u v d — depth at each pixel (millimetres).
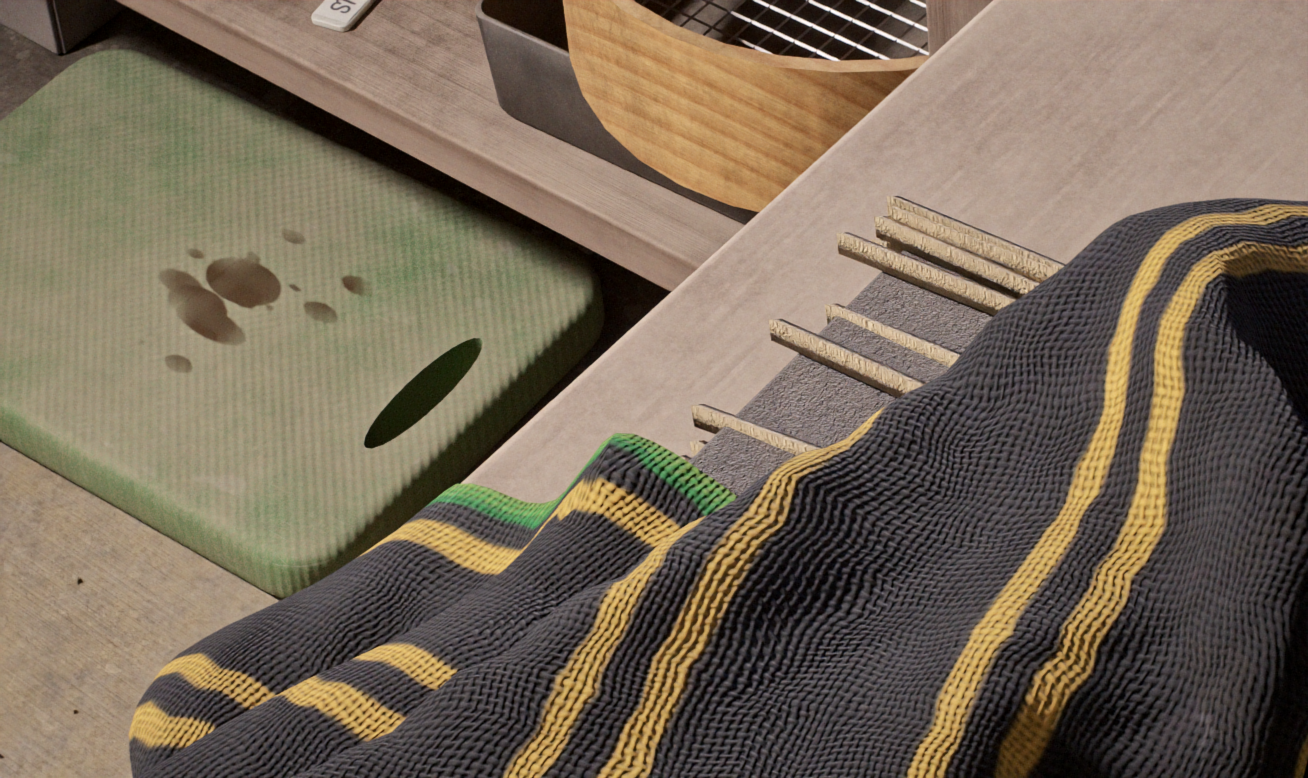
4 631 1697
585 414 471
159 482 1718
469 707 366
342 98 1617
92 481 1748
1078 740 357
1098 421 387
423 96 1596
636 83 1432
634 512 398
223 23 1659
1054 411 392
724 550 380
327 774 359
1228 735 352
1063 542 376
